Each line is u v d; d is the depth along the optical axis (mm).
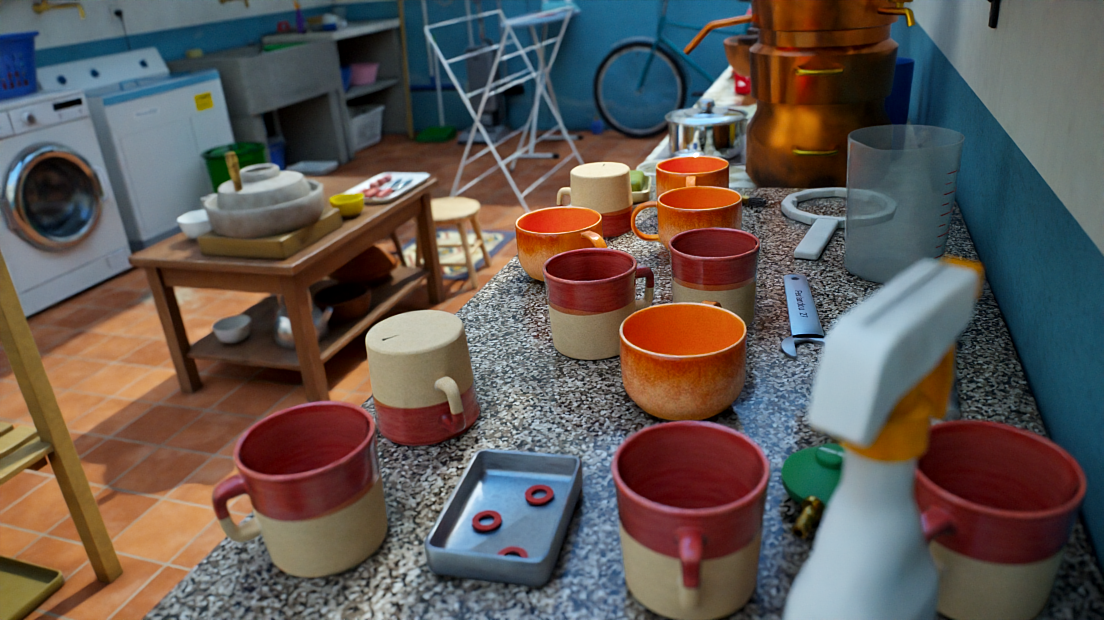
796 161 1316
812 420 287
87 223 3429
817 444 590
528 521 530
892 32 2724
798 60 1255
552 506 543
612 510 539
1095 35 538
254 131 4559
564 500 518
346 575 499
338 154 5371
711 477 489
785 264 919
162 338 2963
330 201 2507
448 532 522
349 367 2630
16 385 2690
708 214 904
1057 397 575
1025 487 452
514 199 4312
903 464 303
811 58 1244
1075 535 480
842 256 929
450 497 530
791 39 1263
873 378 269
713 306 662
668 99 5555
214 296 3322
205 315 3138
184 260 2276
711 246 812
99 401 2539
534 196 4336
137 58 4230
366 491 496
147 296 3384
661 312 674
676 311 675
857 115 1287
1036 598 413
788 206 1078
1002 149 823
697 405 601
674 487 497
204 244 2277
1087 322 520
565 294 714
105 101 3624
